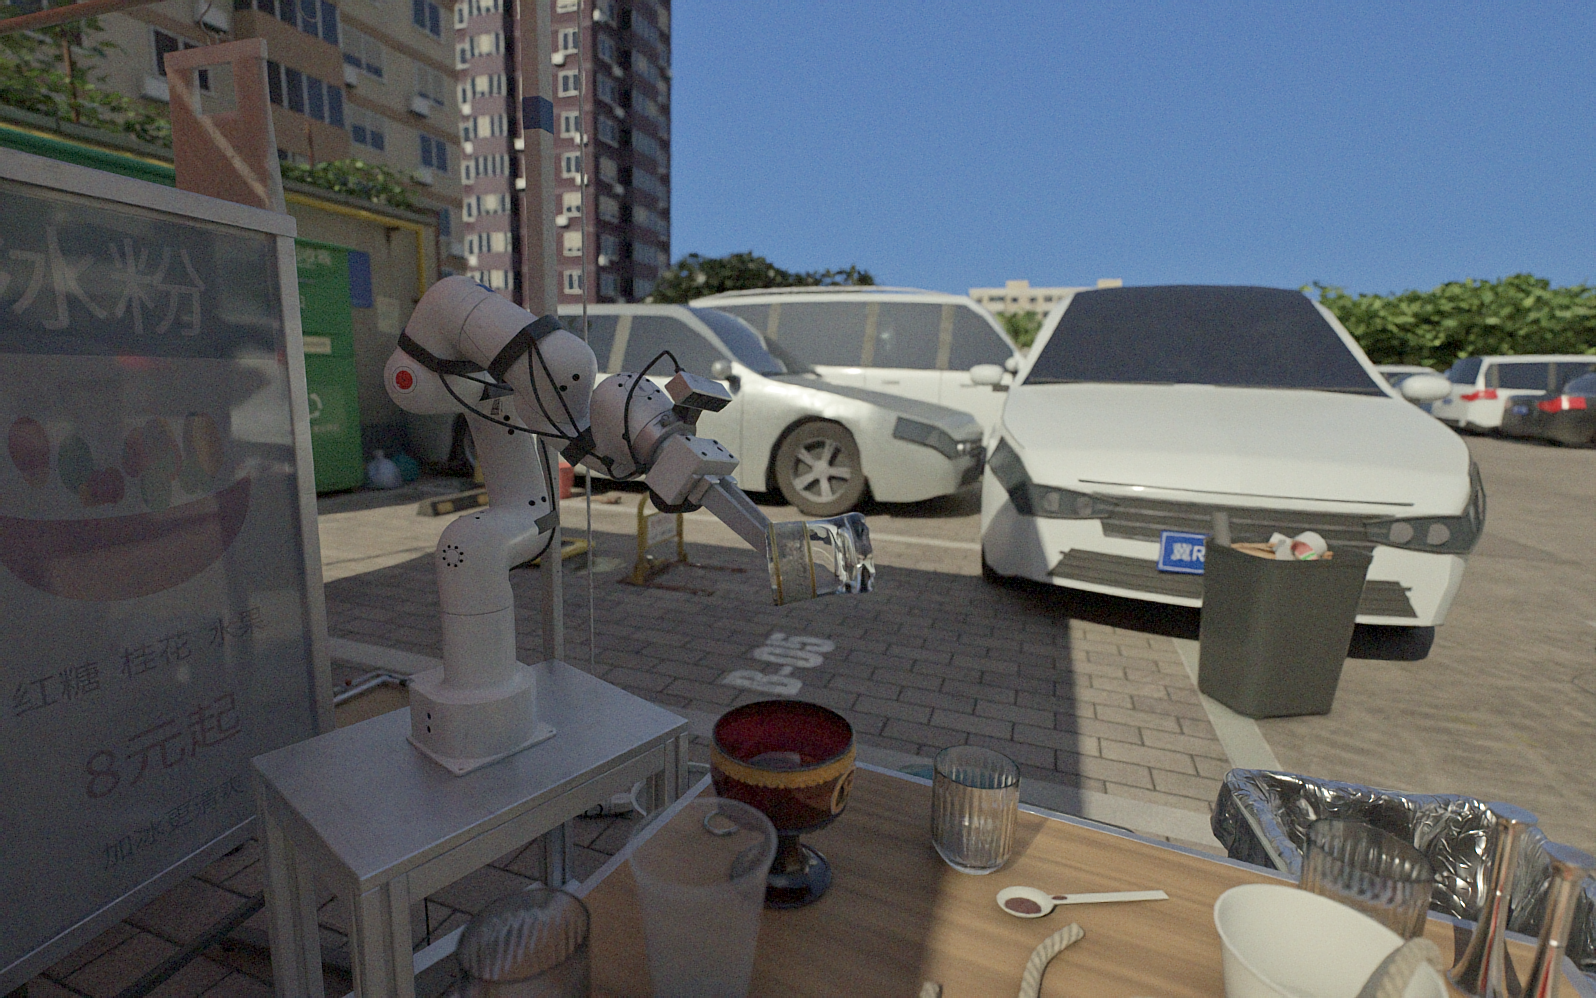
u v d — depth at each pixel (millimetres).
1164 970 519
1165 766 1826
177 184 1258
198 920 1233
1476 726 2098
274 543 1015
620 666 2331
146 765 871
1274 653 2038
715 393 746
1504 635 2896
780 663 2395
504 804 748
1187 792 1713
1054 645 2634
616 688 1025
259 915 1248
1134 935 552
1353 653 2647
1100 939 547
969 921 562
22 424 735
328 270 4805
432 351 773
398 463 5681
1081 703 2168
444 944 1023
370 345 6020
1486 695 2315
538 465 929
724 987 494
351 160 5969
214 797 955
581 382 763
